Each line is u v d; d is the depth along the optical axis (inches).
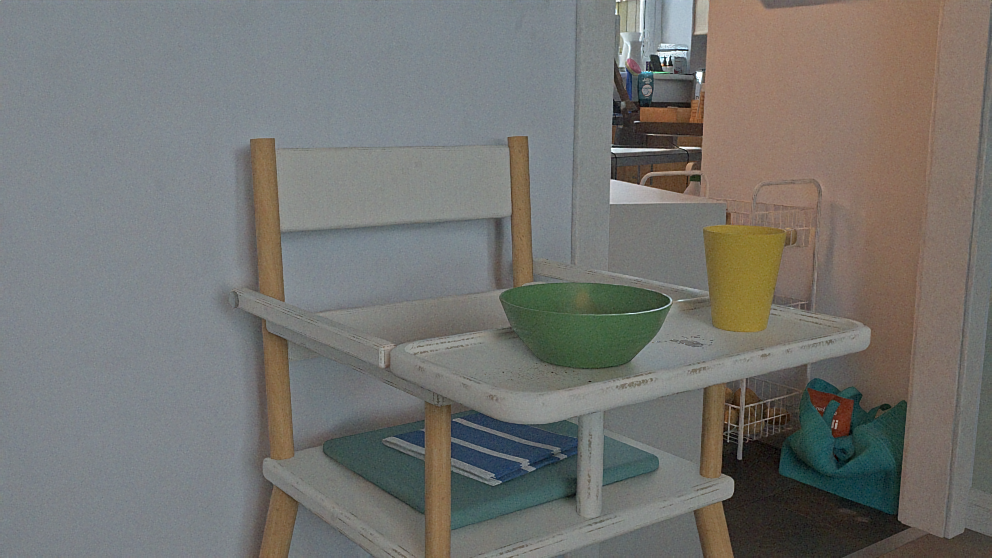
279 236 41.12
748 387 113.27
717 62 112.62
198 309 43.40
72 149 39.36
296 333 38.29
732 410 104.78
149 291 41.99
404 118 48.30
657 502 37.83
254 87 43.51
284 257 45.51
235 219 43.84
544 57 52.95
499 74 51.34
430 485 31.86
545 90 53.31
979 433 87.78
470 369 30.18
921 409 87.36
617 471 39.29
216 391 44.43
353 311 43.78
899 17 94.47
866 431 94.23
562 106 54.17
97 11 39.20
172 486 43.81
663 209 73.25
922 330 86.60
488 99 51.14
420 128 48.92
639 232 73.09
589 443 35.69
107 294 40.96
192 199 42.55
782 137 106.44
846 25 99.07
